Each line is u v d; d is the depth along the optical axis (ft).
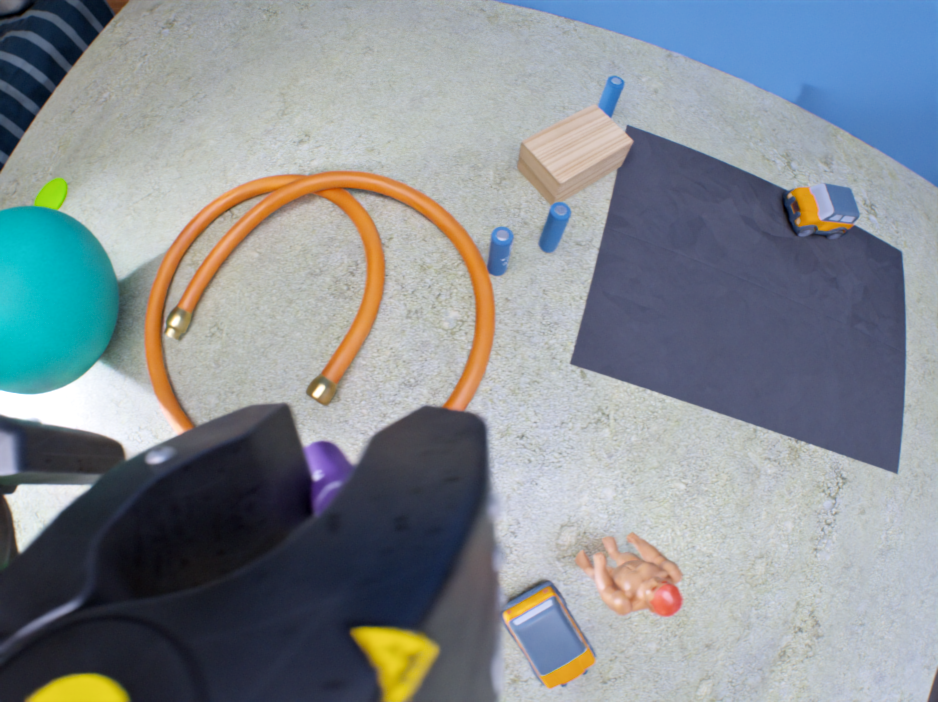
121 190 1.487
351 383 1.316
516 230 1.435
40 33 2.803
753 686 1.088
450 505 0.226
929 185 1.562
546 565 1.198
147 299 1.377
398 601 0.167
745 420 1.292
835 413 1.296
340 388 1.312
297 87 1.590
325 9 1.715
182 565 0.266
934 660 1.058
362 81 1.593
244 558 0.327
